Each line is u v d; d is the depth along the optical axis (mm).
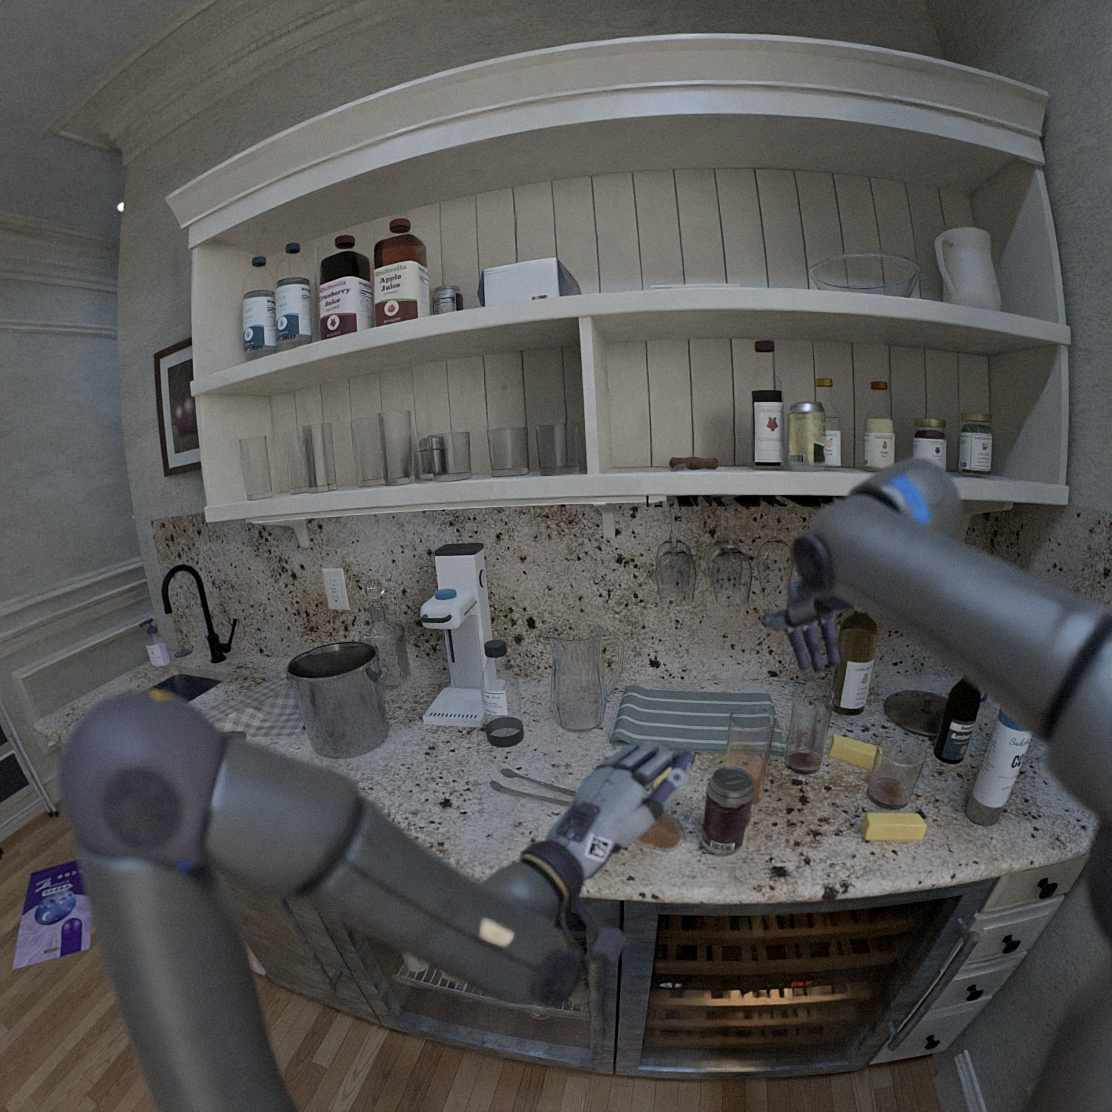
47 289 1582
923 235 762
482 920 264
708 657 1115
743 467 940
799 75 520
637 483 799
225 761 199
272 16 761
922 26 563
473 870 624
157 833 159
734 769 626
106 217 1533
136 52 690
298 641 1348
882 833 571
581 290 962
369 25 809
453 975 258
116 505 2284
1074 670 142
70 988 851
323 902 214
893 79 472
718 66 540
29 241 1332
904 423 895
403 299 867
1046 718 155
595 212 905
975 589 200
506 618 1189
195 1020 146
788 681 1081
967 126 481
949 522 291
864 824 594
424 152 697
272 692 1157
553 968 281
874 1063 701
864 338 825
